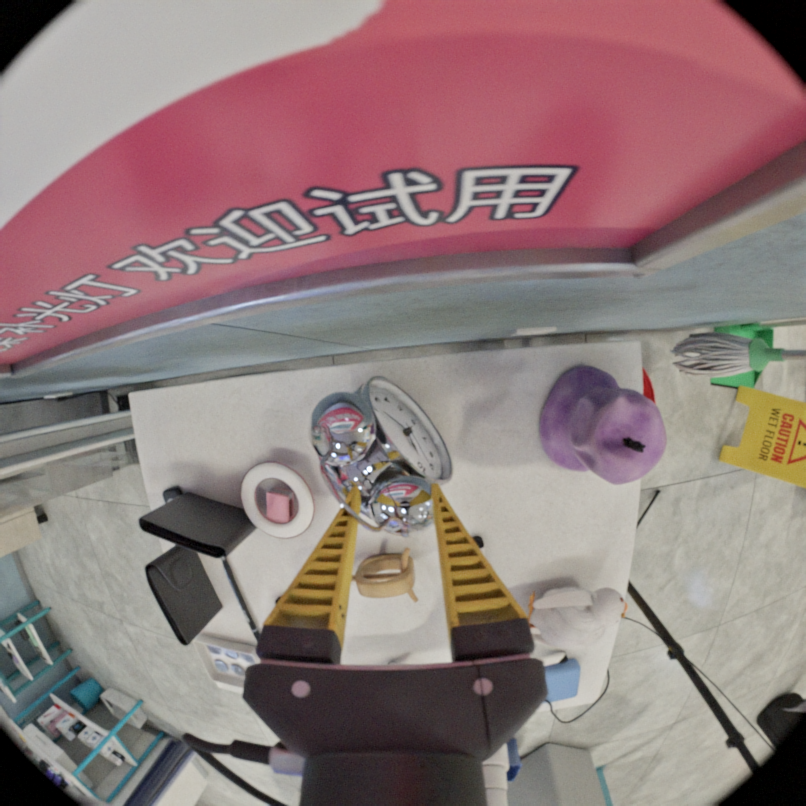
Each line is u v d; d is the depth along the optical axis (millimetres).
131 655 1480
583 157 70
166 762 1269
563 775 960
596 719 1126
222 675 407
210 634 403
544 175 82
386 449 219
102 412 1206
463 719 74
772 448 736
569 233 129
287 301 172
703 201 83
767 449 755
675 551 1007
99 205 61
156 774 1148
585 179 82
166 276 127
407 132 62
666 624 1037
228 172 67
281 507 338
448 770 56
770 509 926
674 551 1007
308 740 69
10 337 138
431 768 56
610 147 64
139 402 372
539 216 112
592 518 317
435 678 88
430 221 115
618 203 96
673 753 1099
